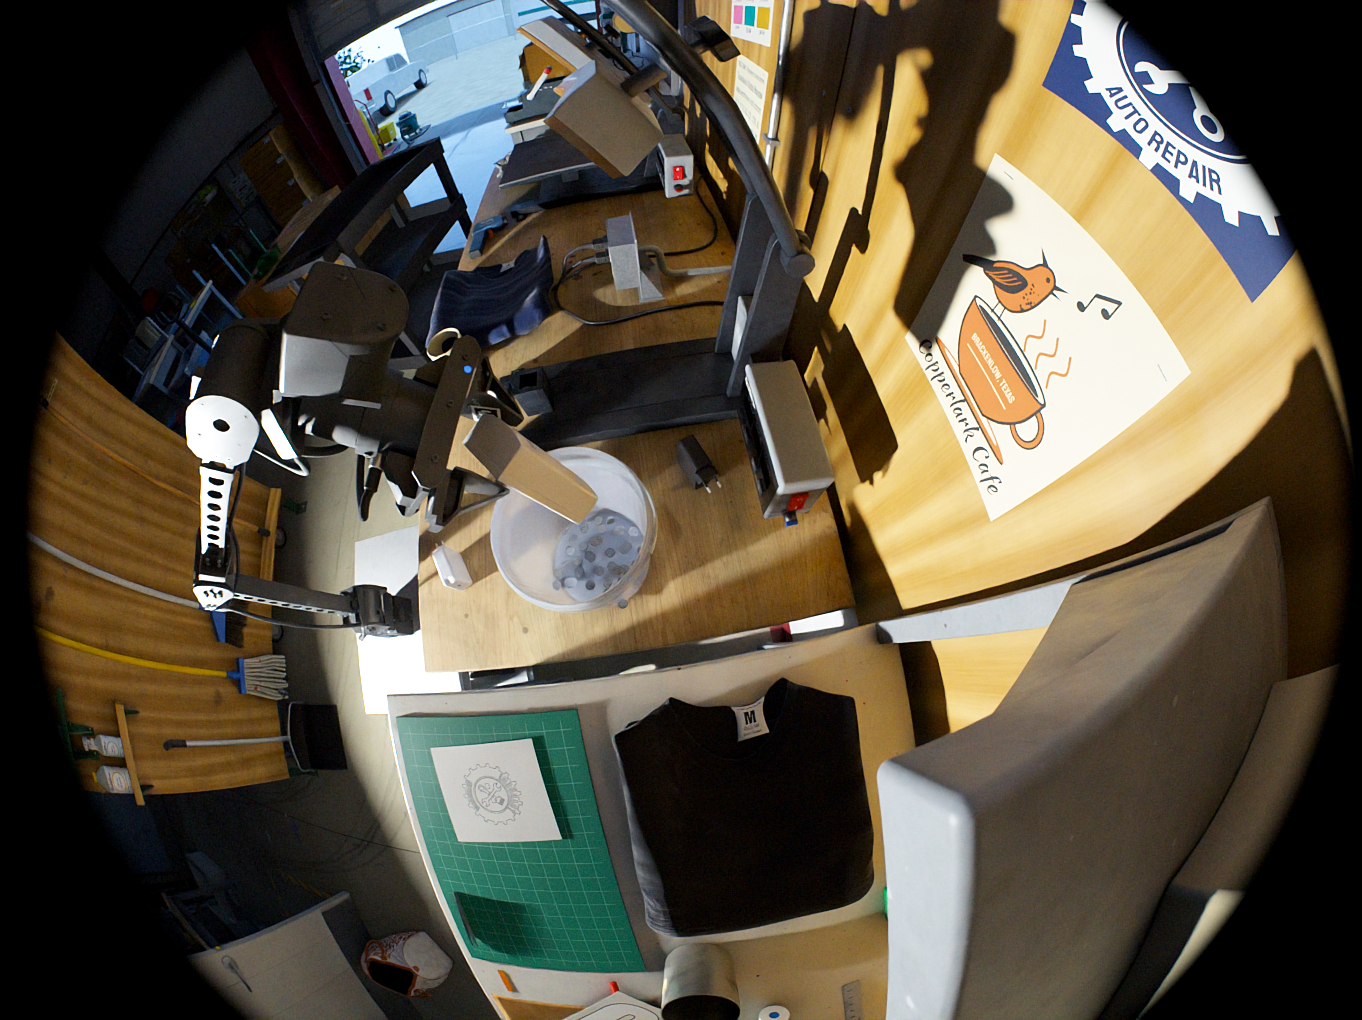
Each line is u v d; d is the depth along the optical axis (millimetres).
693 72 183
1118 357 152
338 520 1500
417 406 222
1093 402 186
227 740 664
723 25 455
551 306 766
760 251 523
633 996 340
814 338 658
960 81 148
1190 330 85
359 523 1496
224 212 1607
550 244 909
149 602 488
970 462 348
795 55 330
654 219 935
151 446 523
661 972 361
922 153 250
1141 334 126
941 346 348
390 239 1423
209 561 252
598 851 427
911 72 188
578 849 427
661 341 796
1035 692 51
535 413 706
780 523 686
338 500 1529
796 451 476
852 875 359
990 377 291
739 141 254
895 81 215
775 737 448
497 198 1017
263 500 1238
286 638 1325
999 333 263
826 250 520
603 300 835
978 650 364
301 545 1462
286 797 1070
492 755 462
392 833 1104
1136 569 127
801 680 500
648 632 635
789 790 427
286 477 1573
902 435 466
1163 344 111
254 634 1063
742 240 500
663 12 654
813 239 547
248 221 2165
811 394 733
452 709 481
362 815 1112
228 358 119
